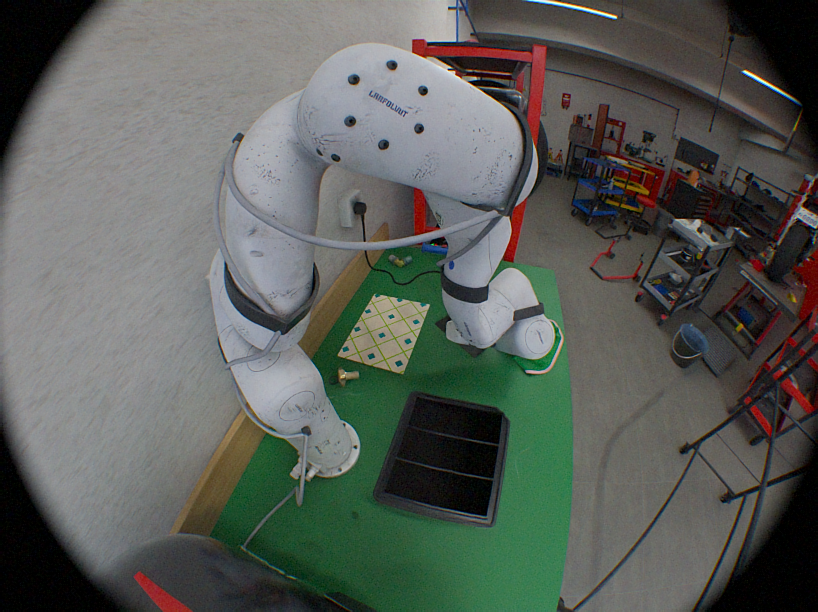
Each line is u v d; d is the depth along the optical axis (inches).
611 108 155.37
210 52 8.95
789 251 36.12
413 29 33.52
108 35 3.77
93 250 6.77
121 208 7.78
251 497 15.17
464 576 11.65
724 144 120.66
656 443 43.29
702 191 102.12
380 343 27.06
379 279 35.21
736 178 112.93
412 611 9.84
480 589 10.80
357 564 12.36
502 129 6.49
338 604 6.22
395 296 32.65
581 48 86.12
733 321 67.23
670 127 140.55
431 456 14.96
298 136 7.79
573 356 65.61
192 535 6.16
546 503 14.99
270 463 17.54
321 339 27.20
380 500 12.30
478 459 14.23
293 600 5.41
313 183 8.40
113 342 8.20
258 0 9.58
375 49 4.37
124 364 8.81
